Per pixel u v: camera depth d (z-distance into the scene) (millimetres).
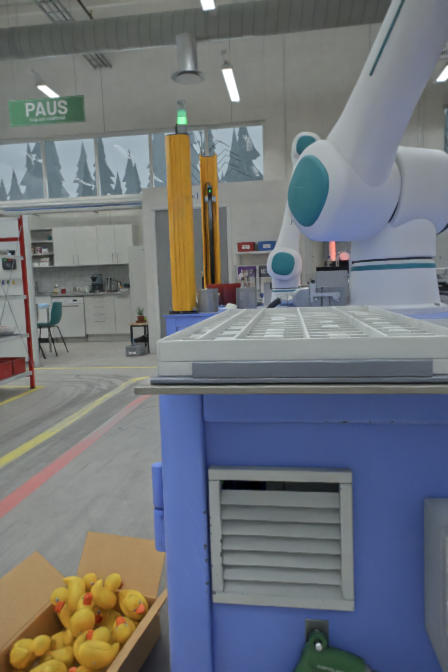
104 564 1477
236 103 8878
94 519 2107
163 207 7029
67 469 2702
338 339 350
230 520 517
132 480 2513
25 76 9352
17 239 4839
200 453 499
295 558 507
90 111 9253
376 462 490
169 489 512
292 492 505
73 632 1262
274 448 503
